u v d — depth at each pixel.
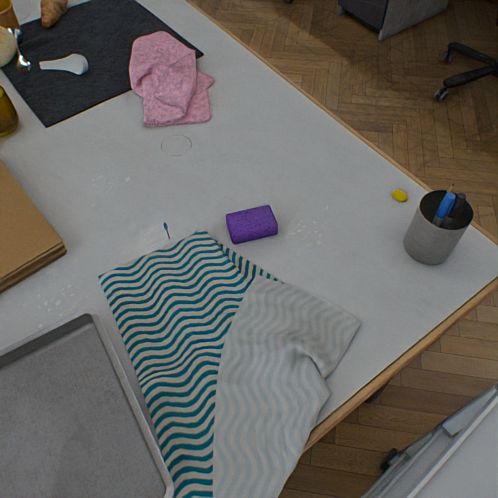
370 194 0.822
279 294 0.694
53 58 1.081
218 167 0.868
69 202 0.817
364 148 0.895
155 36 1.127
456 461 0.560
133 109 0.973
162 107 0.958
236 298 0.692
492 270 0.724
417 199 0.814
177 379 0.605
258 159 0.880
